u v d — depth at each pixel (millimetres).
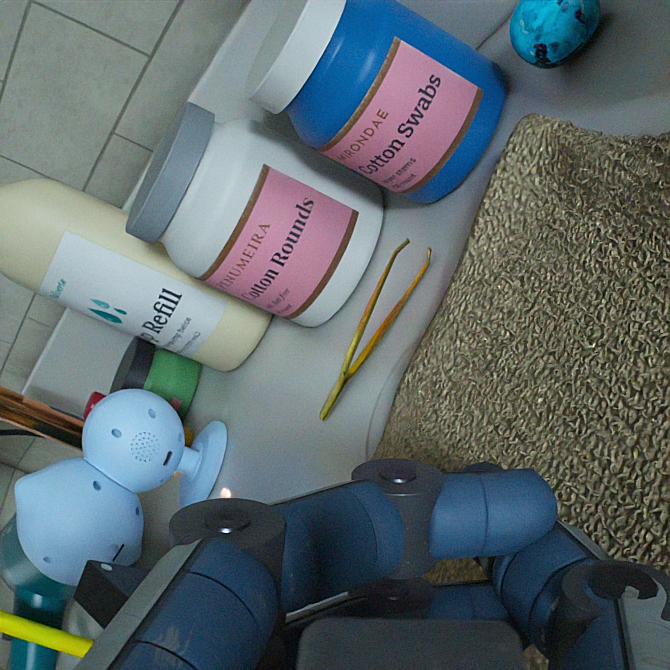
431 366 266
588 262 213
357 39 294
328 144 317
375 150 314
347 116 303
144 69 445
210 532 116
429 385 262
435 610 142
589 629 110
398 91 298
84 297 459
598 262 210
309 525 123
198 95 423
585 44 271
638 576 121
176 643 89
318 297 381
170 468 455
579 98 267
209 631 94
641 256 195
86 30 425
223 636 95
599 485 178
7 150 530
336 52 296
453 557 139
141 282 451
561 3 259
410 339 313
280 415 406
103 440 438
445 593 145
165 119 479
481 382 239
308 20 287
